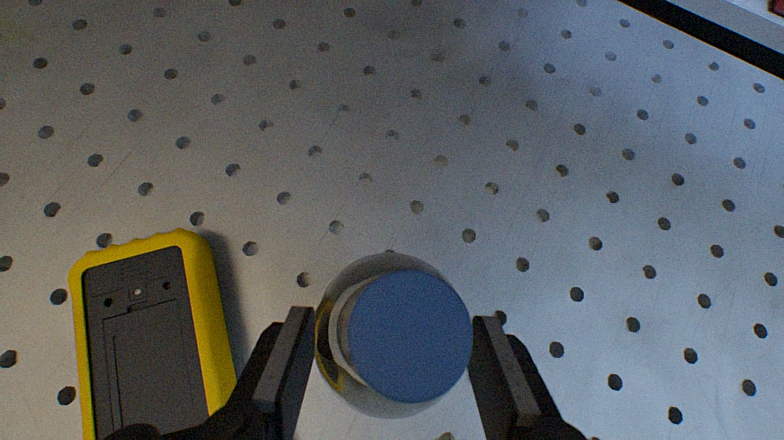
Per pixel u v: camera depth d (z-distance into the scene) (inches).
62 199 11.09
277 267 11.02
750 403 10.98
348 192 11.85
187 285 9.55
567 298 11.44
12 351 10.07
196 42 12.98
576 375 10.82
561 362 10.89
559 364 10.87
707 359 11.25
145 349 9.06
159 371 8.94
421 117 12.84
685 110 13.80
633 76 14.05
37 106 11.85
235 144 12.02
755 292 11.98
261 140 12.13
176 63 12.68
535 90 13.52
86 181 11.30
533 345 10.96
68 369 9.84
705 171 13.12
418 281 3.16
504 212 12.08
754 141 13.65
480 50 13.84
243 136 12.12
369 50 13.45
